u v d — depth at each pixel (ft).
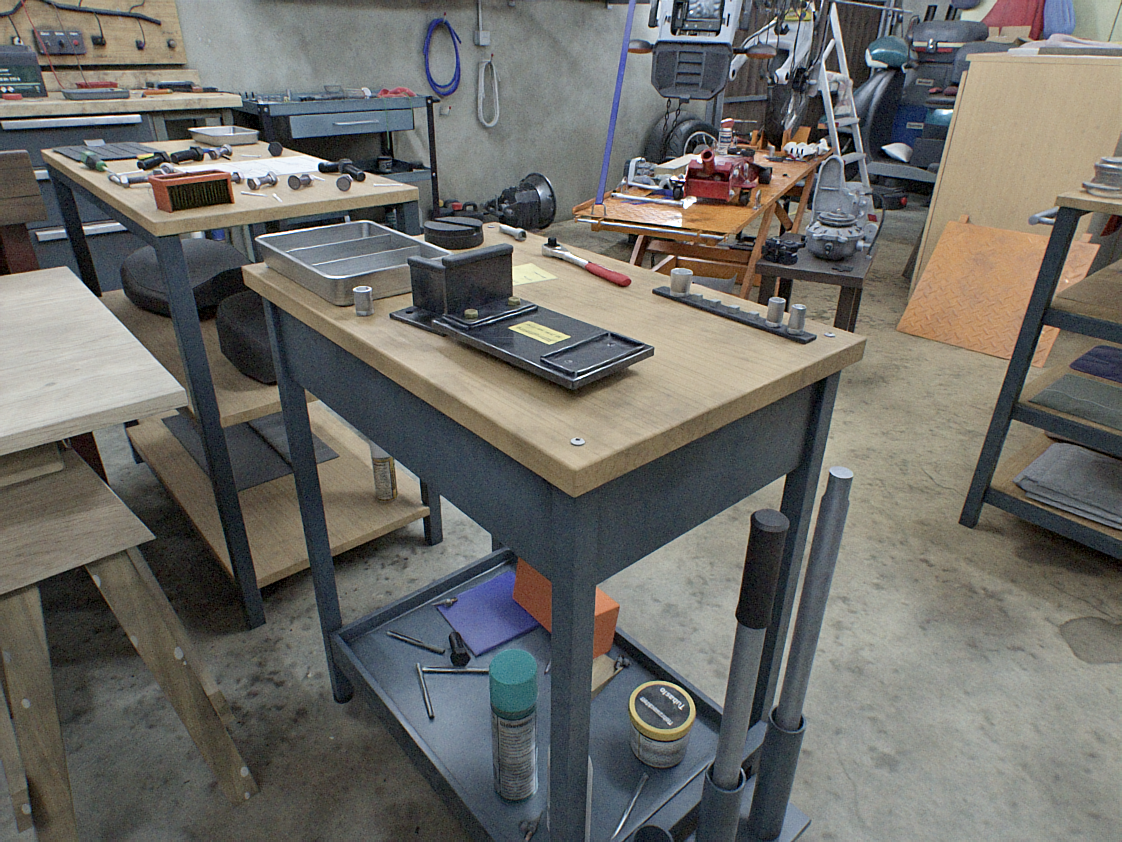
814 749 4.379
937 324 10.218
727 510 6.534
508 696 3.174
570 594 2.168
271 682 4.766
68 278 3.934
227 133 6.601
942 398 8.596
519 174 14.955
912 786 4.177
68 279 3.919
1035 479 6.092
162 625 3.346
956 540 6.198
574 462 1.912
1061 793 4.158
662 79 9.417
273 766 4.231
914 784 4.189
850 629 5.258
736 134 13.863
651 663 4.213
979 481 6.163
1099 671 4.954
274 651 5.000
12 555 2.810
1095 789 4.184
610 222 8.520
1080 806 4.091
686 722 3.589
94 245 9.264
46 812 3.307
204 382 4.332
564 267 3.463
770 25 11.926
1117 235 11.606
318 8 11.399
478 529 6.236
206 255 6.497
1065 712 4.651
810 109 20.656
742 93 18.548
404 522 5.731
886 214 17.188
